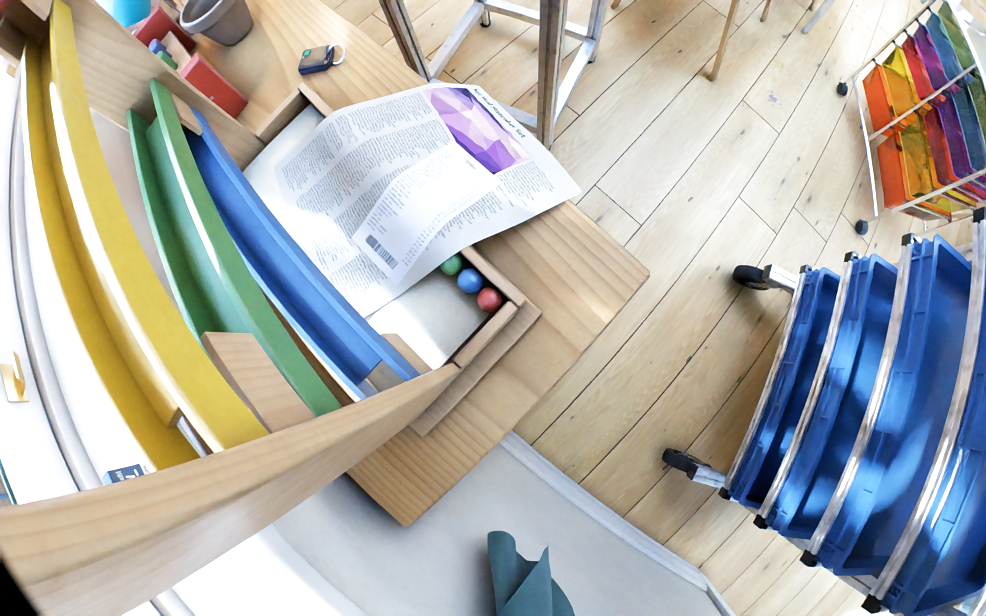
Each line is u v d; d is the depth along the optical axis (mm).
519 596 303
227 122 338
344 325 288
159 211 187
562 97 1142
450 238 364
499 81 1311
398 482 360
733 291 1164
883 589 235
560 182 429
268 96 453
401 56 1339
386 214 376
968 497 201
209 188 288
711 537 996
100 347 84
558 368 386
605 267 406
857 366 652
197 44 485
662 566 875
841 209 1220
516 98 1296
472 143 425
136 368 93
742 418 1082
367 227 381
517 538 557
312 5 487
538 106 995
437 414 365
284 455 83
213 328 168
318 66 448
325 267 377
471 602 329
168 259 167
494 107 477
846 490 430
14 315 159
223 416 90
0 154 187
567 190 427
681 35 1361
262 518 95
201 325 159
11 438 88
